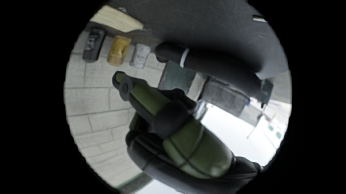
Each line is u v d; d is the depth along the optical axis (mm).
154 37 212
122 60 292
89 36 99
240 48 95
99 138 380
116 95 472
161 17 96
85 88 239
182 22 100
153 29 153
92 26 82
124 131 652
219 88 1821
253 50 73
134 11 74
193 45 188
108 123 460
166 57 228
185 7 60
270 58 52
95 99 324
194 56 187
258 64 94
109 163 483
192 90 1949
